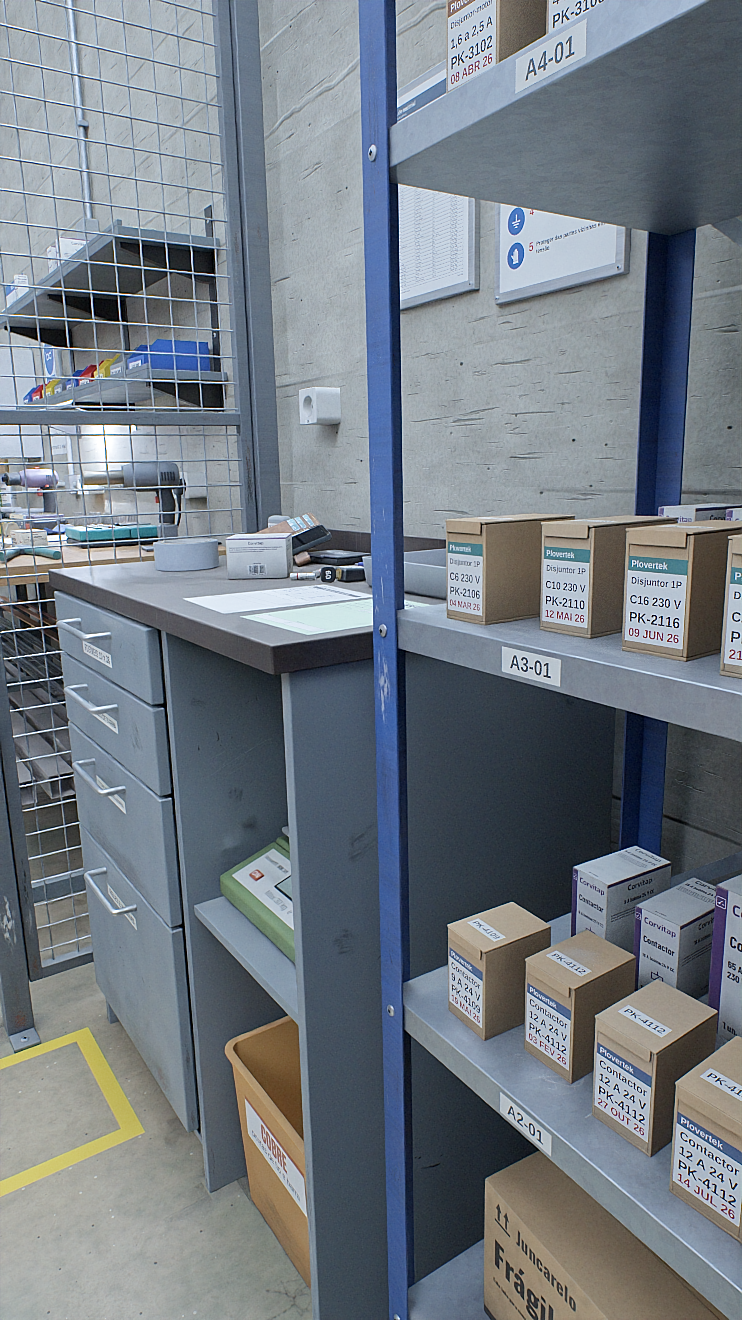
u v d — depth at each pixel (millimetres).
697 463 1012
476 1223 1147
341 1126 981
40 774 2198
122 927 1449
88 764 1435
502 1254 914
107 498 2936
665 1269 817
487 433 1306
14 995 1675
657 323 945
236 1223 1262
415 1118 1046
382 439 752
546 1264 844
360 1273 1041
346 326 1581
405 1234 931
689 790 1090
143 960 1366
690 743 1078
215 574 1387
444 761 969
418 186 743
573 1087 748
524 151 666
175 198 2124
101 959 1617
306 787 872
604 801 1139
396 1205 938
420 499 1470
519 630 700
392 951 866
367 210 722
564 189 761
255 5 1596
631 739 1047
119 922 1461
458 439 1364
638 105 585
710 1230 606
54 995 1827
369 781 915
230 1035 1285
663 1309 778
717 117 609
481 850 1027
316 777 877
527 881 1083
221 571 1427
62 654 1526
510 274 1202
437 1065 1051
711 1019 690
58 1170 1366
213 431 2135
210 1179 1311
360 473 1613
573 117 603
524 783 1048
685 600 569
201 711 1165
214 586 1243
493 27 622
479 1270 1016
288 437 1823
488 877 1042
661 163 701
